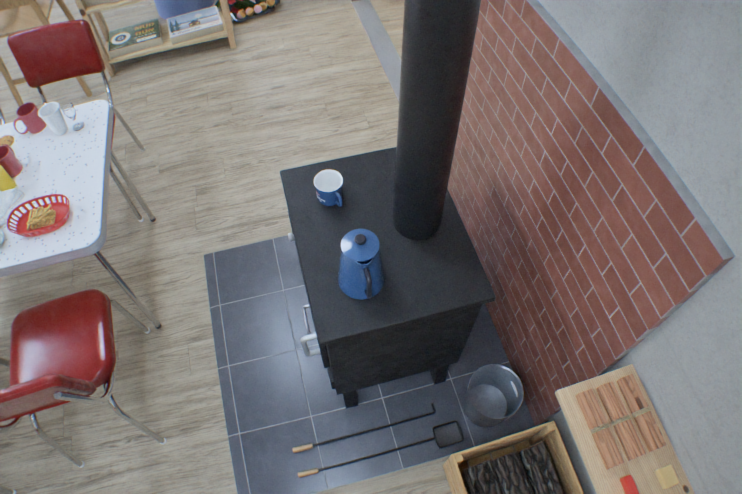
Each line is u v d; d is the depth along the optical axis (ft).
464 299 4.669
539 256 5.373
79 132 5.973
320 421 6.521
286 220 8.248
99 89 10.162
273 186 8.629
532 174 5.103
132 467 6.162
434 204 4.573
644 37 3.156
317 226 5.105
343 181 5.413
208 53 10.701
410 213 4.676
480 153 6.313
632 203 3.619
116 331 7.195
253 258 7.844
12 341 5.399
